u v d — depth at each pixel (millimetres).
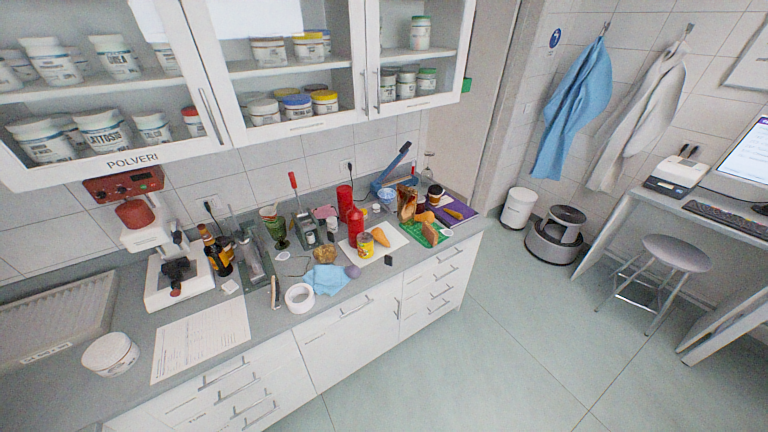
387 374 1647
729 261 1671
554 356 1722
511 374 1640
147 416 890
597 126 2061
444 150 2844
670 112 1673
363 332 1373
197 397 964
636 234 2042
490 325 1896
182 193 1195
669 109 1677
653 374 1631
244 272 1152
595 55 1876
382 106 1115
